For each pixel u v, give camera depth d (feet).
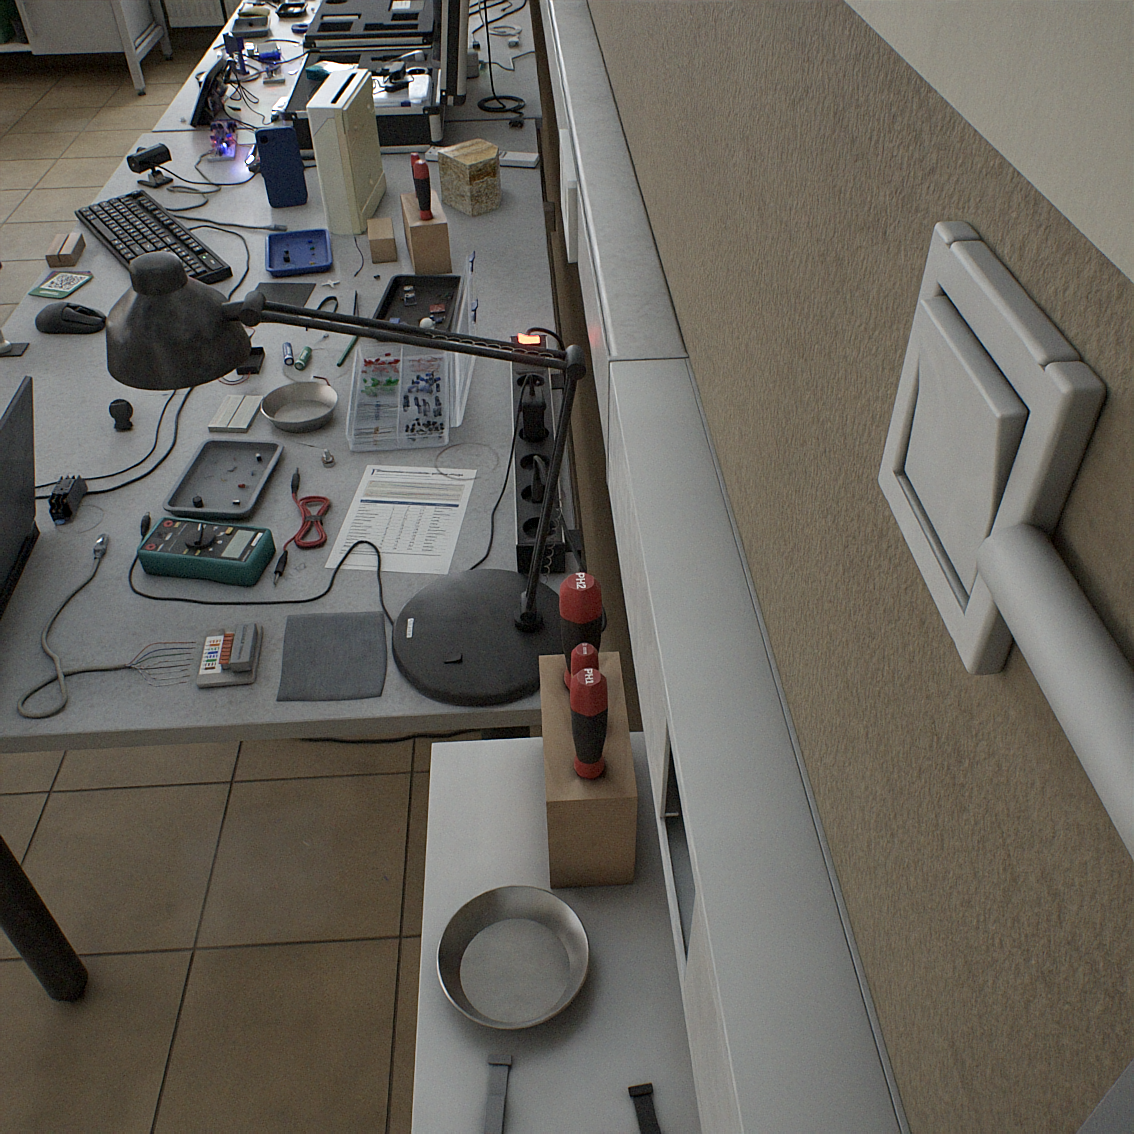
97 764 6.434
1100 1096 0.726
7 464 3.681
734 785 1.467
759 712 1.567
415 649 3.628
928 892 1.035
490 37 9.650
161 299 2.754
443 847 2.722
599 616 2.464
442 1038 2.346
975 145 0.849
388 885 5.764
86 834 6.051
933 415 0.891
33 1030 5.190
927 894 1.038
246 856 5.920
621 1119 2.210
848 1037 1.199
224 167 7.299
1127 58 0.635
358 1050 5.085
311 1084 4.968
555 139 9.117
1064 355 0.699
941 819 0.991
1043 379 0.696
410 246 5.955
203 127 7.930
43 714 3.506
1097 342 0.683
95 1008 5.269
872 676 1.175
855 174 1.150
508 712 3.510
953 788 0.958
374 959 5.438
